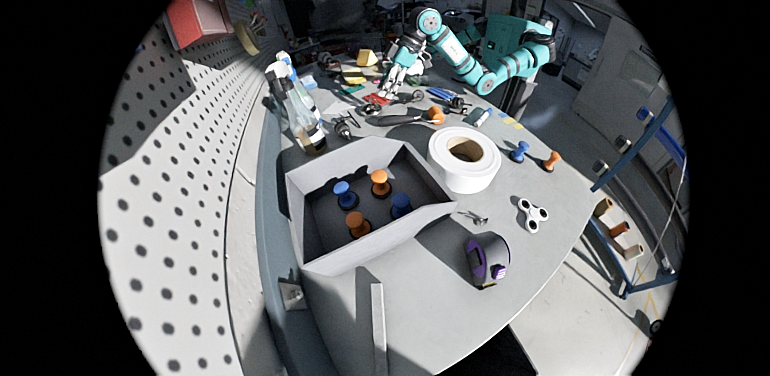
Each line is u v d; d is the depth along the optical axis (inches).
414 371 6.90
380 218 12.24
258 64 17.31
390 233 8.68
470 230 11.39
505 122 18.15
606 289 28.33
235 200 7.82
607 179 28.67
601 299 27.34
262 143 13.36
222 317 3.37
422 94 20.20
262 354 4.28
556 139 67.89
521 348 14.08
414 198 12.95
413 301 9.25
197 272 3.29
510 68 16.80
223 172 6.70
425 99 21.49
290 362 4.84
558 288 33.75
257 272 7.20
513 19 15.32
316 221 12.41
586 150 63.31
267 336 5.24
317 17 188.34
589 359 18.42
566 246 9.65
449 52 14.30
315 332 7.86
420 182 13.71
